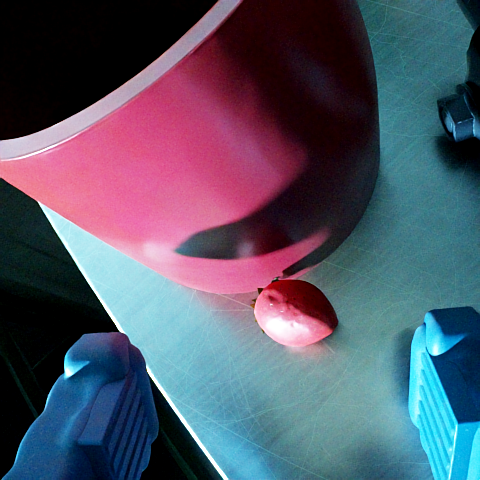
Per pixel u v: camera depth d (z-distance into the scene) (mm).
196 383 188
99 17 180
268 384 181
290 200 133
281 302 163
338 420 172
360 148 145
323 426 172
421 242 181
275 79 105
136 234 132
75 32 177
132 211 121
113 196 115
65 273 931
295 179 128
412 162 189
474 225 177
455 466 100
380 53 205
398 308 177
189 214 124
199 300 196
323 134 124
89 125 95
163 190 114
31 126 162
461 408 100
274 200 129
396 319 176
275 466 173
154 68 92
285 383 180
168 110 96
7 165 107
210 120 102
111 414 112
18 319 749
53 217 224
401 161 191
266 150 116
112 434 108
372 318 178
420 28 204
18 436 613
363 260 185
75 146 98
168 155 106
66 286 962
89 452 104
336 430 171
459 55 196
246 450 177
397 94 198
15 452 609
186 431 1083
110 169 106
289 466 172
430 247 180
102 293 208
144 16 190
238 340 188
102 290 208
